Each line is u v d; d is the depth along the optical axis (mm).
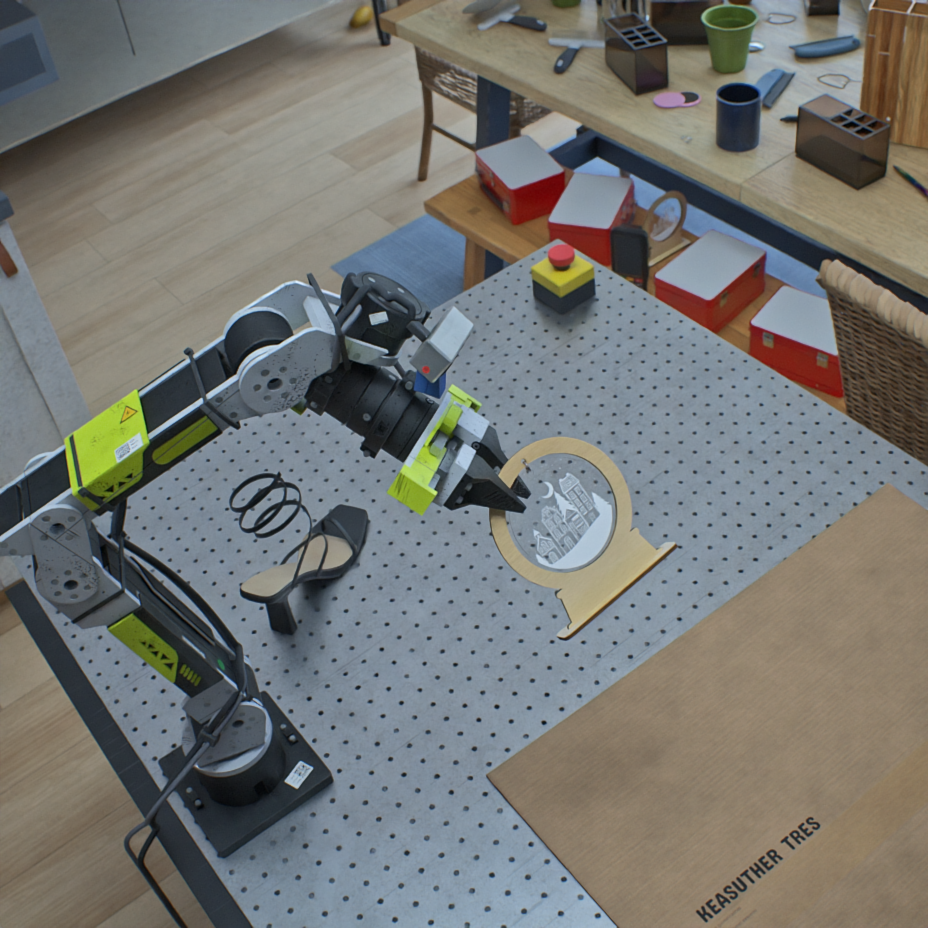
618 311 1744
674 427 1558
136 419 924
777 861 1113
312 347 896
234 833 1197
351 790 1235
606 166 3628
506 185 2604
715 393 1594
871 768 1169
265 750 1193
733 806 1161
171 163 4005
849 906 1070
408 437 948
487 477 945
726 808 1161
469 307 1796
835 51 2455
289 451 1619
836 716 1217
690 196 3024
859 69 2410
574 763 1220
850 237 2001
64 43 4313
